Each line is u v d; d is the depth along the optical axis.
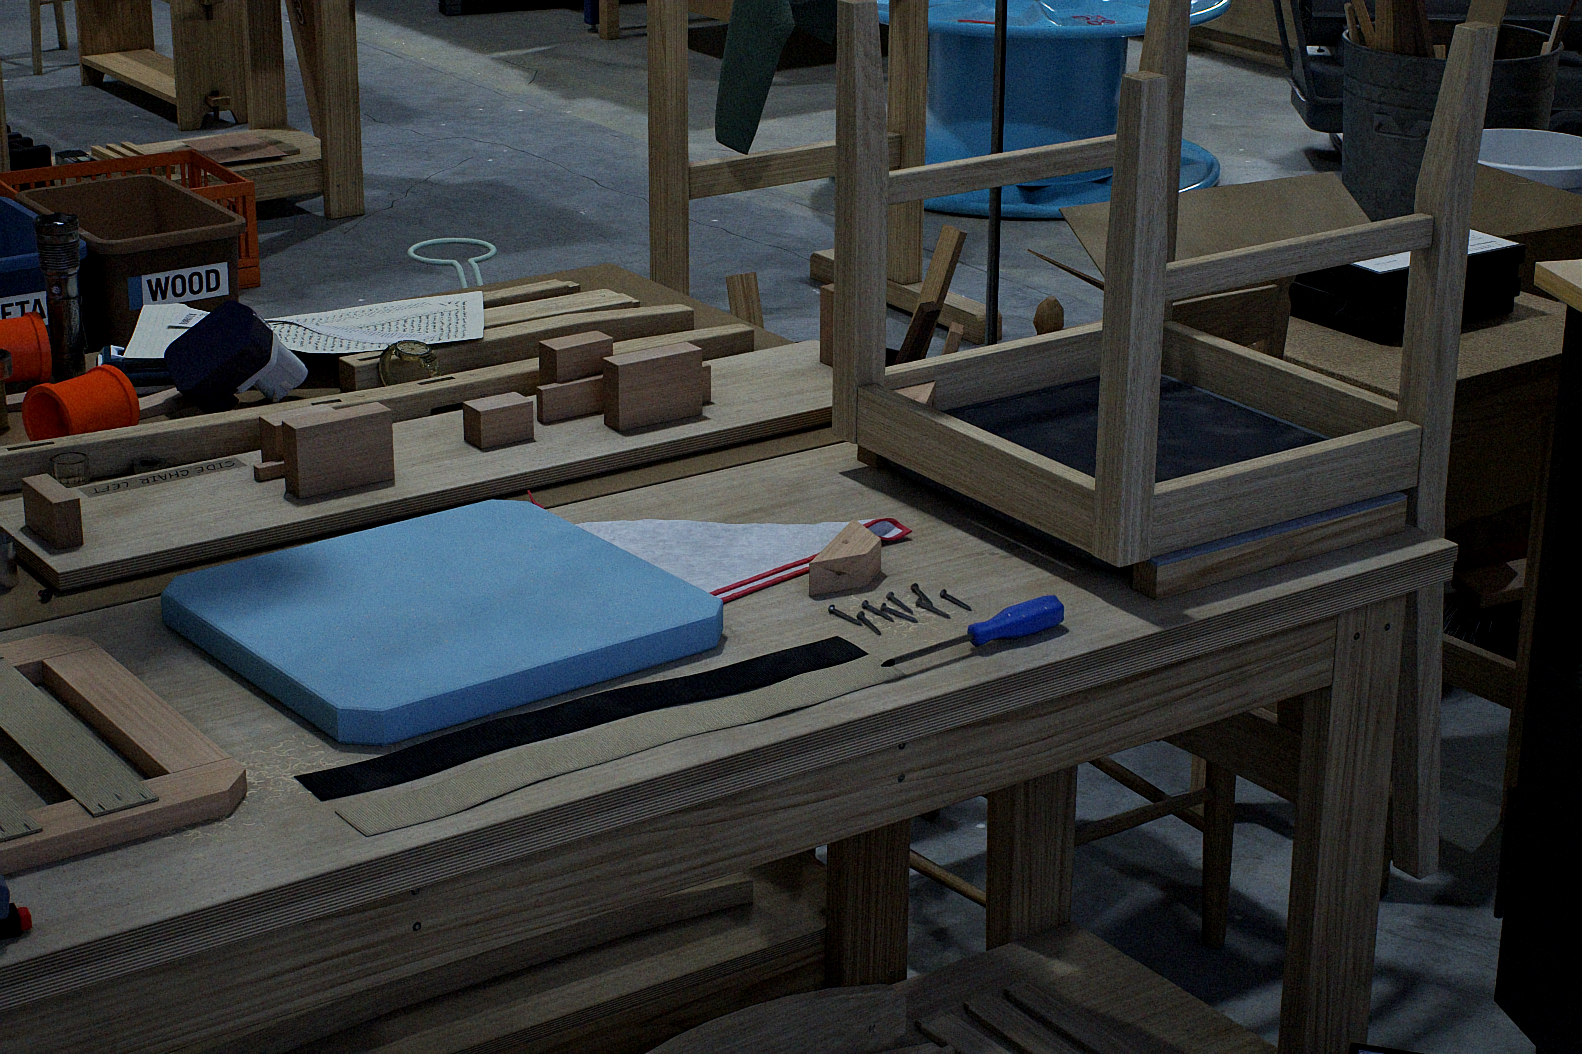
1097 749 2.524
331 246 6.620
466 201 7.014
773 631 2.470
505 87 8.225
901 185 2.767
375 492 2.722
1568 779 3.121
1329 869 2.758
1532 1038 3.250
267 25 7.037
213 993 2.066
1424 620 2.778
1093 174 7.160
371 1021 3.023
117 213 4.920
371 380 3.049
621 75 8.391
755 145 7.588
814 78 8.376
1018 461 2.608
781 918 3.240
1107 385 2.479
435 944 2.168
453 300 3.328
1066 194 7.027
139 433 2.823
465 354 3.110
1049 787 3.158
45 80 8.259
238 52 7.710
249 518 2.655
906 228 6.095
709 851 2.298
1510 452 4.401
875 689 2.359
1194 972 3.536
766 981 3.193
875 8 2.687
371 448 2.731
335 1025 2.995
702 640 2.420
